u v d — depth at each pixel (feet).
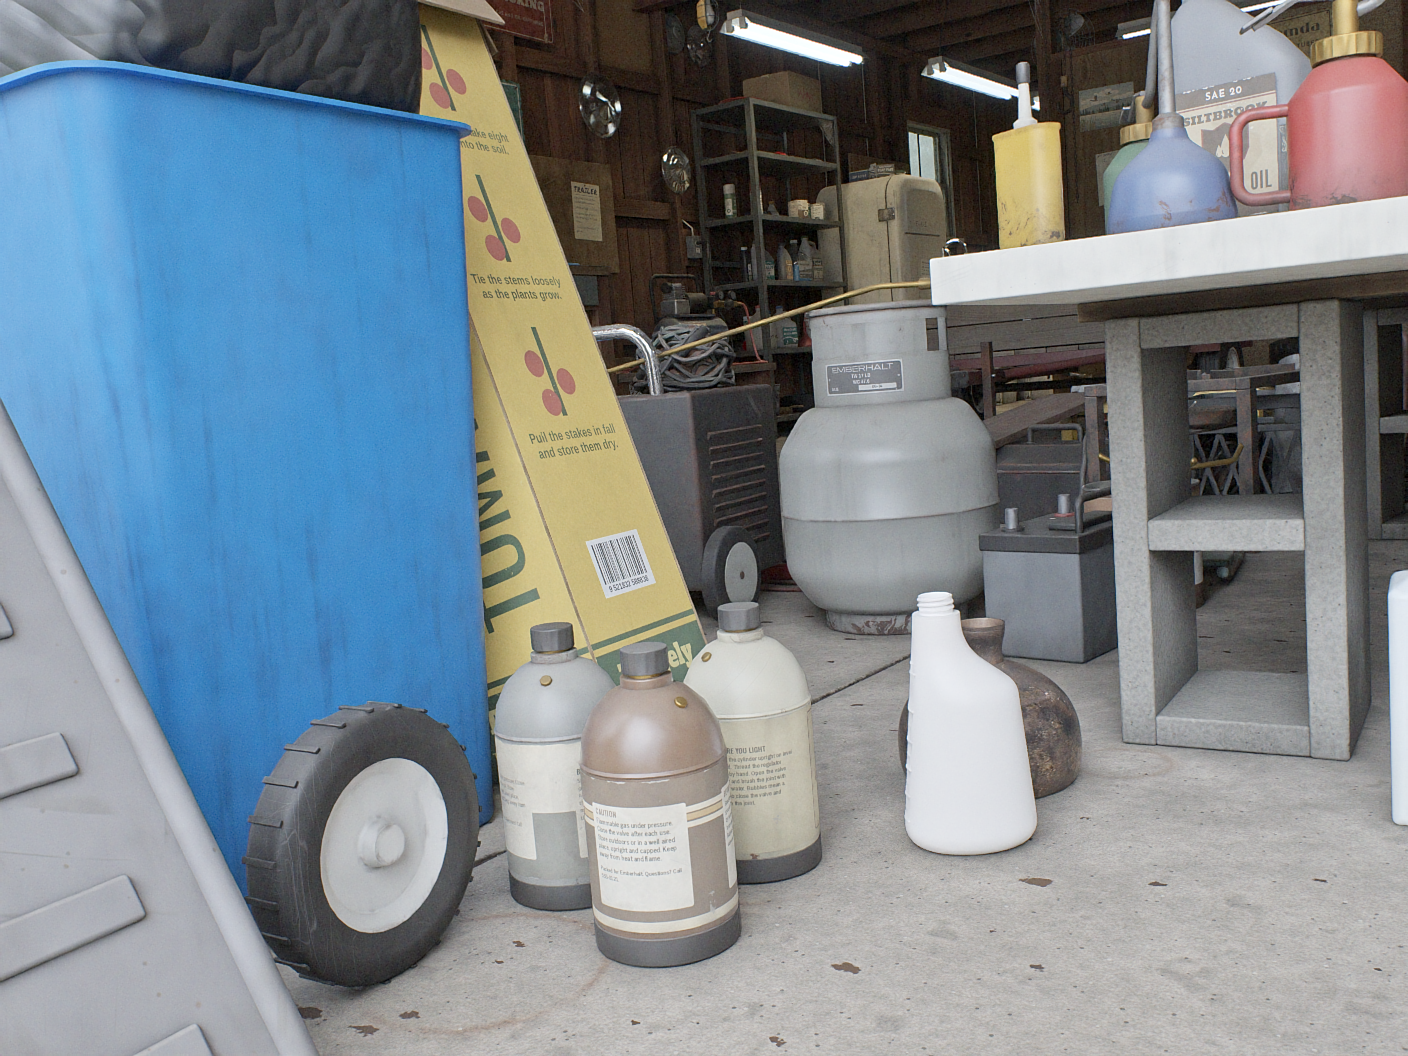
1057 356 17.492
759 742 3.089
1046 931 2.756
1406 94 2.784
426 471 3.474
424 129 3.429
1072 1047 2.291
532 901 3.086
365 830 2.747
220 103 2.892
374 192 3.287
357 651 3.286
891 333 5.705
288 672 3.102
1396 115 2.770
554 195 20.803
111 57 2.768
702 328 6.767
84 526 2.881
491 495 3.917
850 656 5.508
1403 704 3.114
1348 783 3.494
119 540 2.822
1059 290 3.040
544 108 21.098
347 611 3.253
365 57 3.181
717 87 24.946
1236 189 2.951
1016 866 3.117
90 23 2.771
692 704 2.762
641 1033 2.466
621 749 2.689
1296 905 2.782
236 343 2.948
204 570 2.894
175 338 2.814
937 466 5.611
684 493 6.344
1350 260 2.694
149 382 2.771
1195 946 2.633
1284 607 5.770
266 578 3.039
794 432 5.991
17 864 1.986
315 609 3.166
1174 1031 2.317
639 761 2.679
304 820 2.559
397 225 3.357
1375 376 7.223
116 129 2.686
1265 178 3.285
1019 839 3.192
